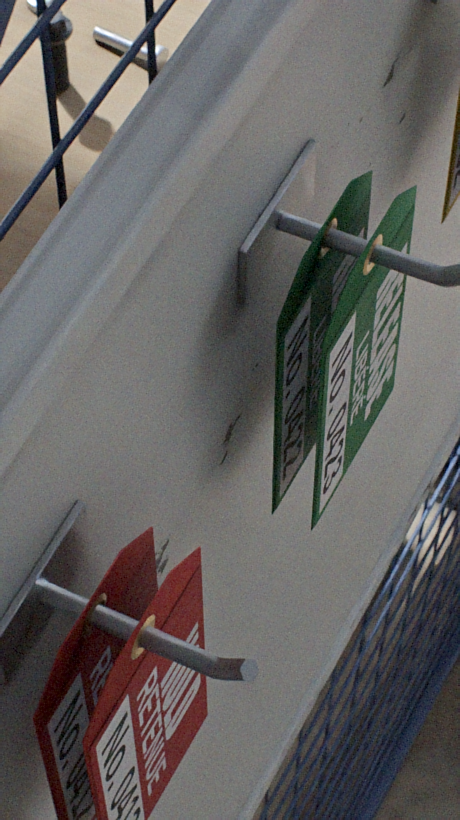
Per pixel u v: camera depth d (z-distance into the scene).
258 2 0.474
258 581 0.741
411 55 0.621
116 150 0.450
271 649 0.824
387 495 0.935
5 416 0.414
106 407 0.484
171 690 0.533
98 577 0.539
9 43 1.391
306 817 1.506
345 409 0.592
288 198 0.548
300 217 0.548
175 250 0.483
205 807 0.836
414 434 0.934
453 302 0.882
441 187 0.751
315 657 0.938
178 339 0.516
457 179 0.679
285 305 0.536
